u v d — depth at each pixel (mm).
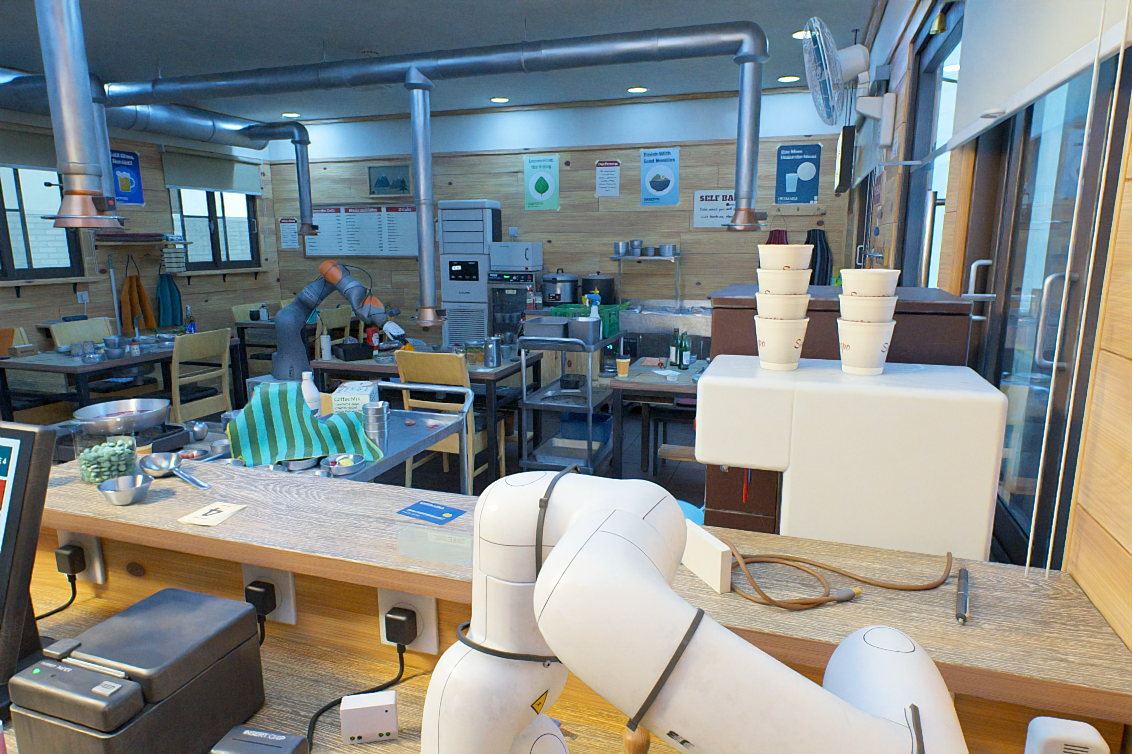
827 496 887
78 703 636
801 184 5476
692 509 3223
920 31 2315
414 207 6594
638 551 417
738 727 361
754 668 366
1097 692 588
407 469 3877
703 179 5710
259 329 5954
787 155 5470
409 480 3883
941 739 375
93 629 743
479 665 503
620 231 6014
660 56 3446
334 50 4289
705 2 3436
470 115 6259
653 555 427
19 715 665
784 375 916
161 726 678
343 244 6924
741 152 3398
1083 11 804
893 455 852
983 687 617
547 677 528
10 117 4740
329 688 852
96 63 4590
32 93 4350
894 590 751
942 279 1616
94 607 1042
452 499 1017
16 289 4833
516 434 4614
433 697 507
